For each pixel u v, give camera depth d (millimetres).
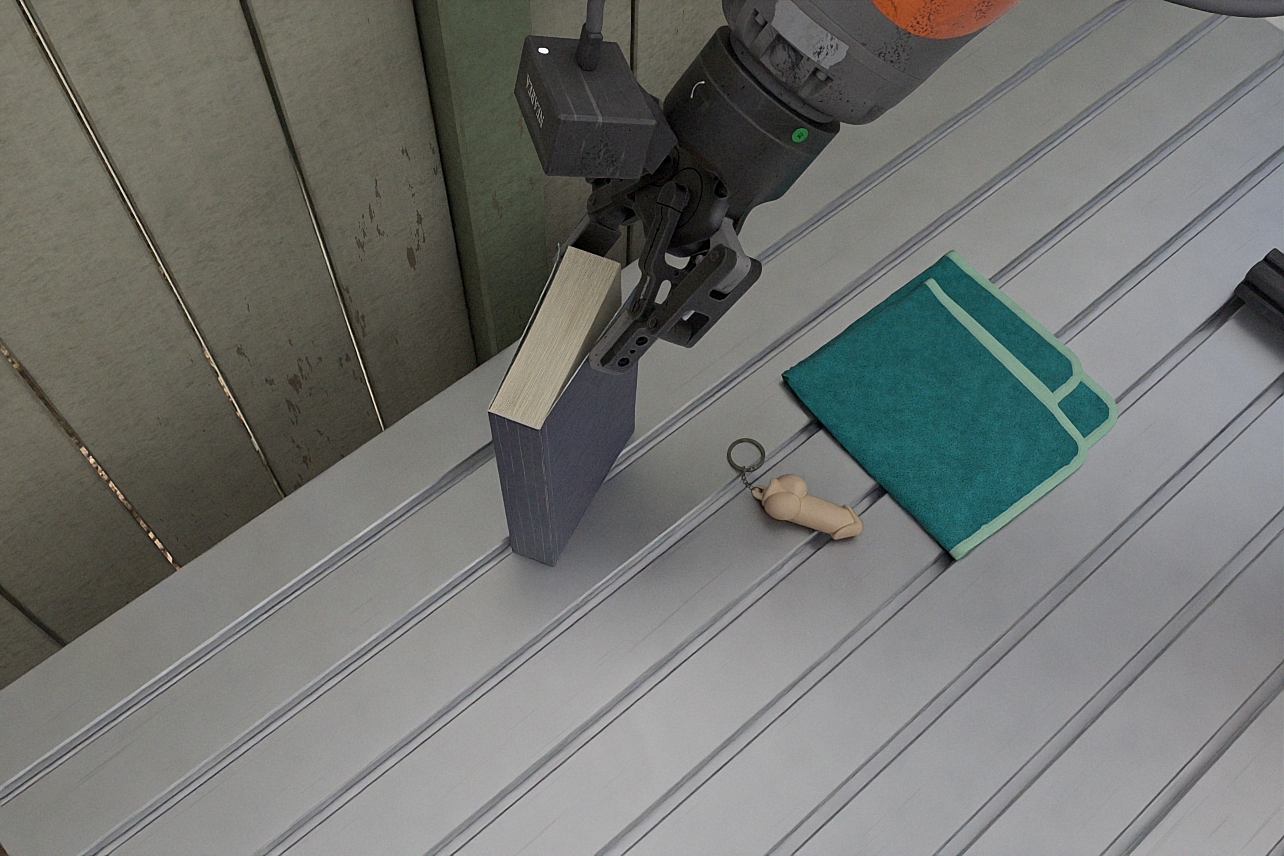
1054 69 987
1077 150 946
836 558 776
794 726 724
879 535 785
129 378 869
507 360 841
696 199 595
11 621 979
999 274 891
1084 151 946
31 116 669
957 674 742
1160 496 817
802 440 831
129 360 856
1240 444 824
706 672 738
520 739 716
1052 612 763
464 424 816
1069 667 746
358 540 779
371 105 837
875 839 694
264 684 728
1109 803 707
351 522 780
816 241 897
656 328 595
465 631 747
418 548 772
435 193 951
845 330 856
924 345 846
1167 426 830
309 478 1125
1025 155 944
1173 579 776
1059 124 959
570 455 691
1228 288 887
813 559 776
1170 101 974
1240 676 746
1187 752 723
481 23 806
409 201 937
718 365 844
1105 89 978
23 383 807
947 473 798
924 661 745
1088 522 793
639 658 741
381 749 711
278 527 777
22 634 1001
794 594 764
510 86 872
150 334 852
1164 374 864
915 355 842
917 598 765
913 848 692
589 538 779
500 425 626
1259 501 804
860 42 521
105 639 738
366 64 807
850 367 836
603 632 749
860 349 843
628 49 985
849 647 761
